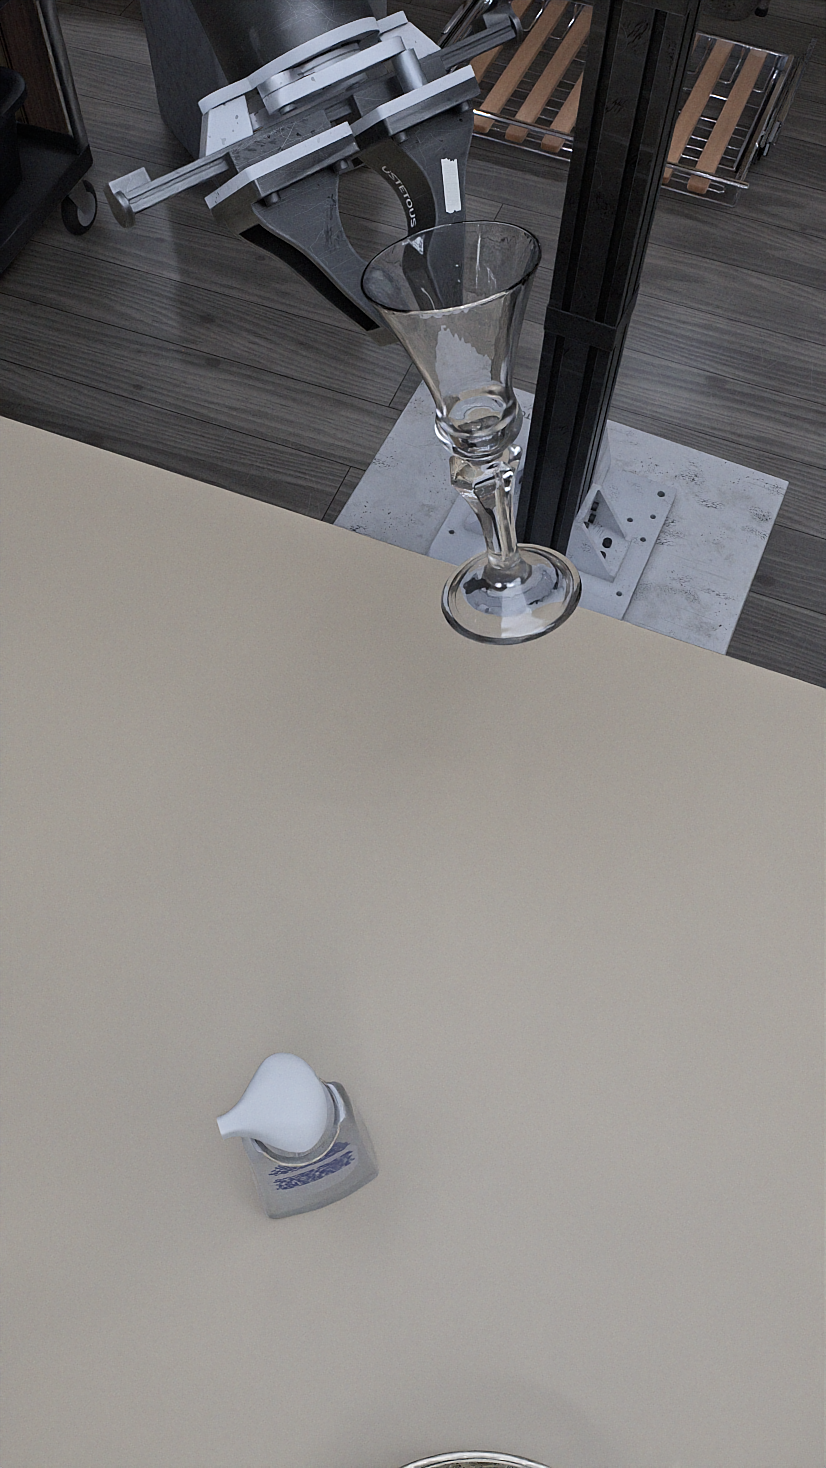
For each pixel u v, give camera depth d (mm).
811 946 687
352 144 387
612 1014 665
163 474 853
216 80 1980
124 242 2169
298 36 370
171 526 829
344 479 1896
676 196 2273
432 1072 646
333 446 1930
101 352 2026
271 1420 562
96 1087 638
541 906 696
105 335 2047
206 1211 608
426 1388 570
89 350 2028
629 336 2076
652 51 748
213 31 380
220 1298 588
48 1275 591
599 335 948
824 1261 603
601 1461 556
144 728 749
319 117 393
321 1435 559
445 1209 611
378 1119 633
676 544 1251
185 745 743
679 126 2322
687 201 2267
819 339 2085
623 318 946
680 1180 621
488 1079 645
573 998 669
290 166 379
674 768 744
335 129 383
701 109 2354
